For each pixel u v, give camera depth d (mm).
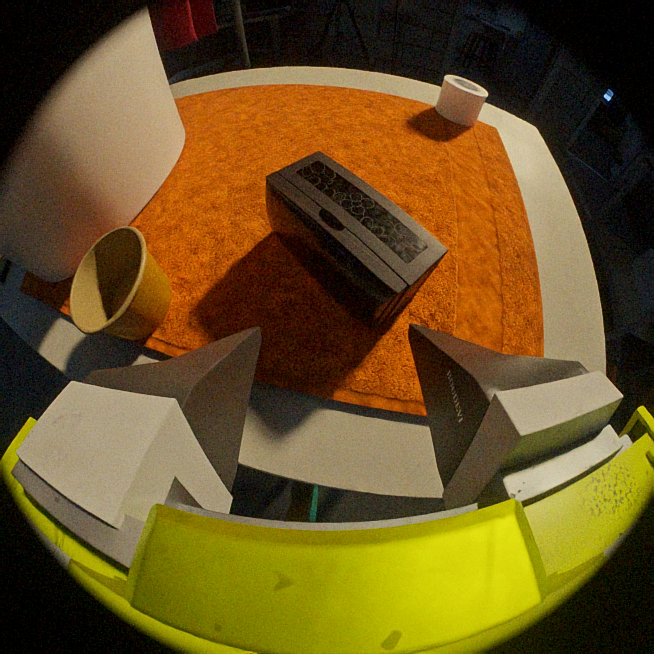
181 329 161
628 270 944
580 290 180
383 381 154
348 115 233
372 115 234
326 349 159
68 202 114
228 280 171
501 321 165
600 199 1461
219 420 61
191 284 171
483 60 2028
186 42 347
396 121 232
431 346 78
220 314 164
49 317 166
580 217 1329
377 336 161
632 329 731
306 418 151
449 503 54
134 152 145
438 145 221
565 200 218
